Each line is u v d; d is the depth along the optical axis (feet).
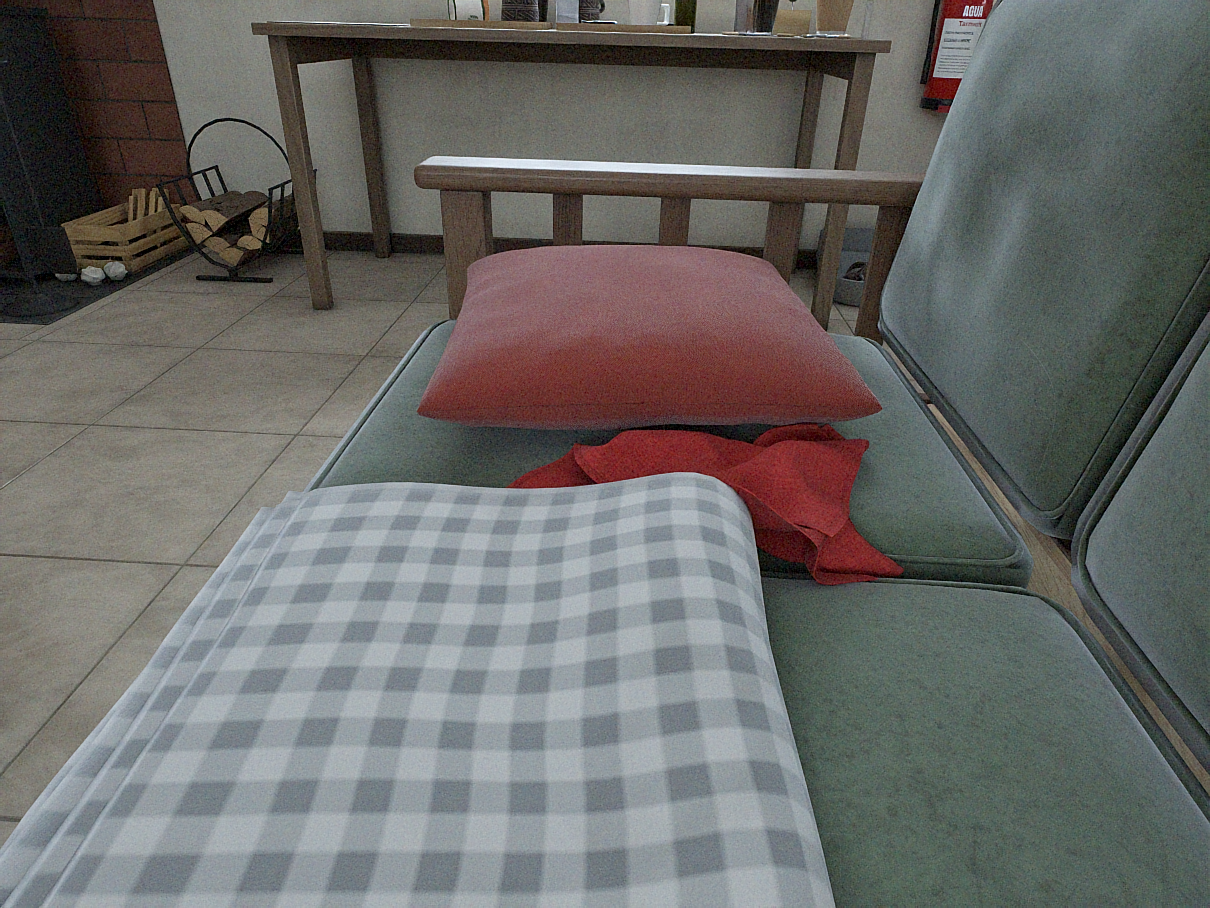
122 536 4.248
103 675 3.356
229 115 8.879
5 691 3.263
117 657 3.451
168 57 8.614
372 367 6.392
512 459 2.232
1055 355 1.957
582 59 8.182
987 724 1.412
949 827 1.216
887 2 7.966
